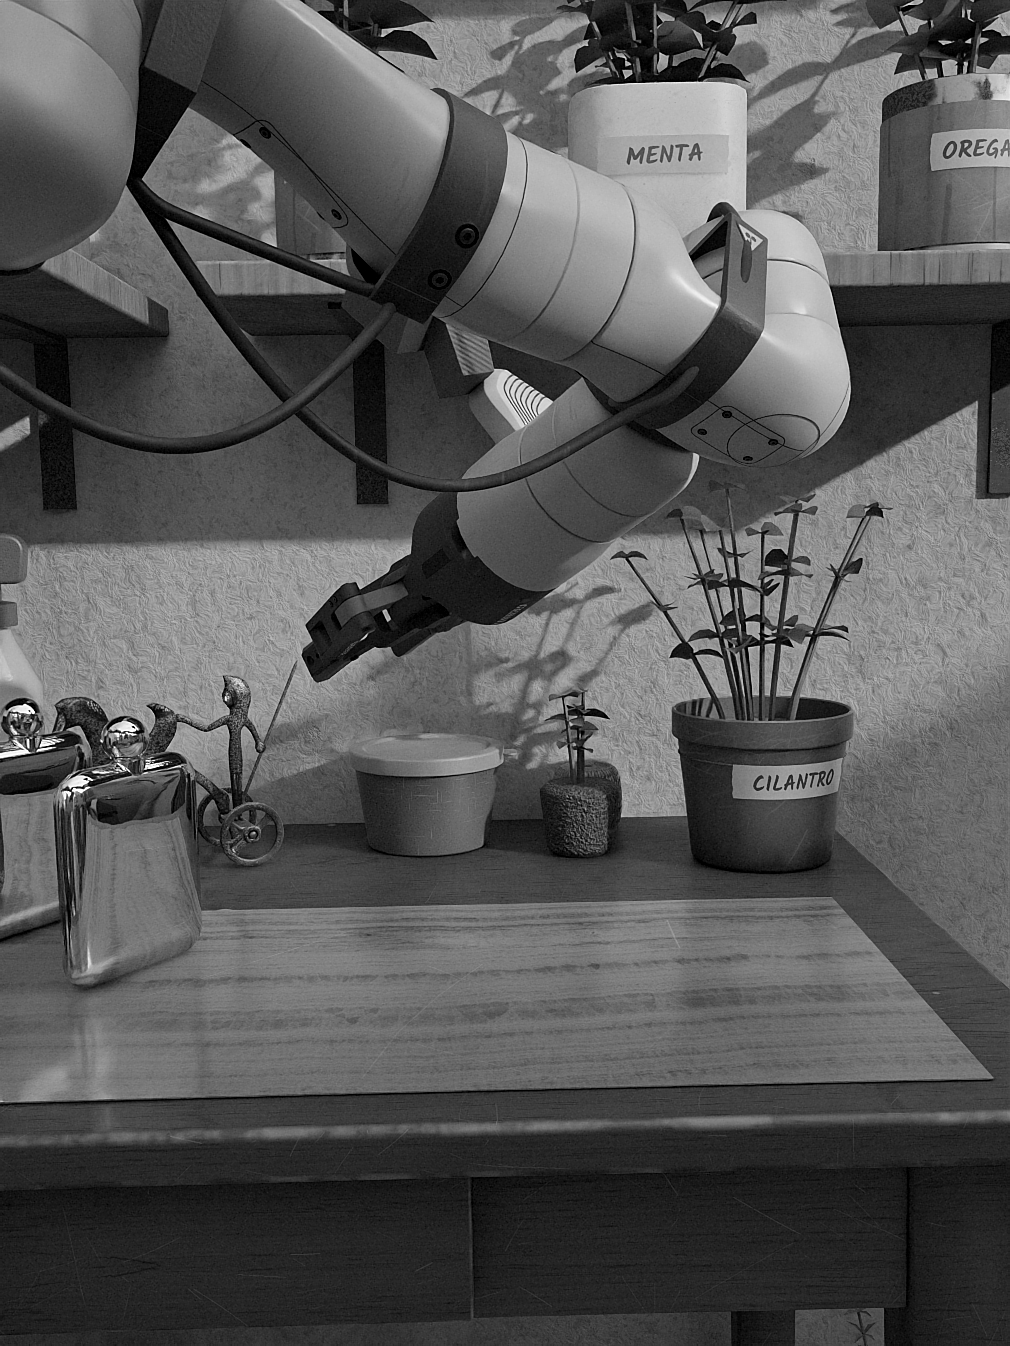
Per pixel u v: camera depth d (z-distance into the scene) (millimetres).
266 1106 592
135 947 750
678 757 1118
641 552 1096
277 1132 571
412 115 461
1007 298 932
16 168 378
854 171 1063
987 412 1088
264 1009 701
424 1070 623
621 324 515
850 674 1112
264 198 1057
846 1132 574
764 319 531
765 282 542
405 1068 626
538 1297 624
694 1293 626
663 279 514
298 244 912
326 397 1077
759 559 1099
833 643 1109
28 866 824
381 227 477
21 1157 569
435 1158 572
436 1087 605
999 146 902
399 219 474
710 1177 619
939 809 1127
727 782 932
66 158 380
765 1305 627
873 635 1108
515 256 483
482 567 686
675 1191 619
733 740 919
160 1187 593
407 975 748
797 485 1092
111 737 738
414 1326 1175
